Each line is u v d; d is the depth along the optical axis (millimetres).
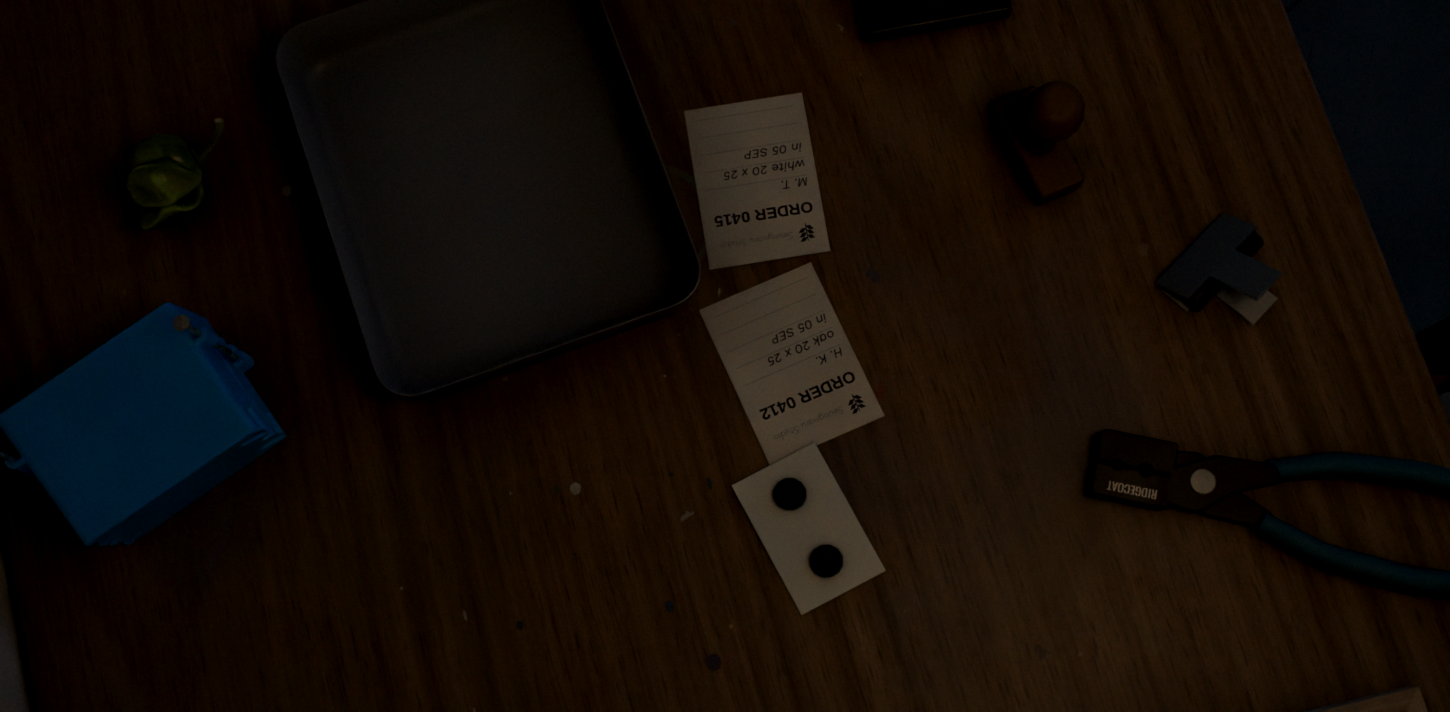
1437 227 1596
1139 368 689
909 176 714
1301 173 706
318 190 689
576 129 725
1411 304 1580
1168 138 712
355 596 682
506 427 696
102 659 681
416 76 734
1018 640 666
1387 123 1623
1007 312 698
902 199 711
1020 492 680
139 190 689
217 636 681
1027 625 667
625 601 677
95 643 682
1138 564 670
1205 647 662
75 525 637
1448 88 1628
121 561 690
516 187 720
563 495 688
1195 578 668
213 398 645
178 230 723
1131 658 662
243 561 688
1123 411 685
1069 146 713
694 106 726
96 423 642
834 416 690
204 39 744
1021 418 687
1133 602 667
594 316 705
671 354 700
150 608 685
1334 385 684
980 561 674
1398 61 1637
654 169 710
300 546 688
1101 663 662
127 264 721
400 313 709
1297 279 695
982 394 690
